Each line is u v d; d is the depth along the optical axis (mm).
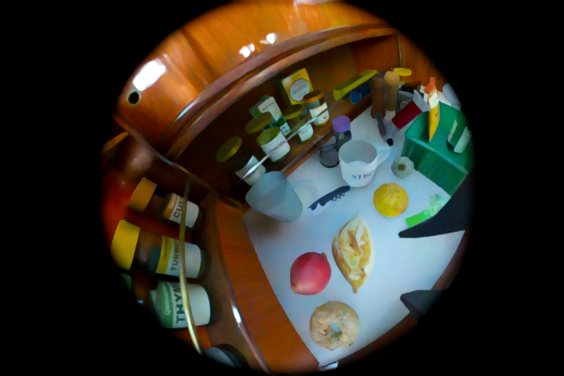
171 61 107
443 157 129
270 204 352
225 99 175
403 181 219
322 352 113
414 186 202
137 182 119
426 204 173
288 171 349
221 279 100
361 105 347
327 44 183
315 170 346
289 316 178
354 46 434
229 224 282
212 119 184
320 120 391
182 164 203
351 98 410
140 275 61
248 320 121
